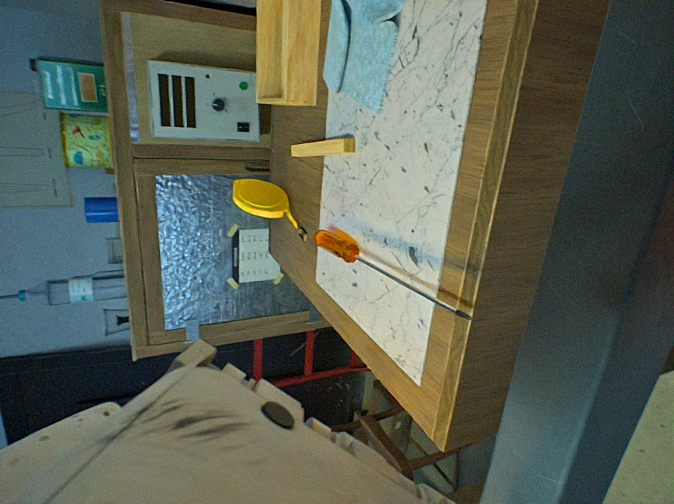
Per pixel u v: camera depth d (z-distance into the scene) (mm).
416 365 471
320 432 80
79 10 1572
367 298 560
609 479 158
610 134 119
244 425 56
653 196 111
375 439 1722
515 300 411
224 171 1316
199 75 1120
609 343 125
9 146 1786
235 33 1198
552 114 349
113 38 1082
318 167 678
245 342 2405
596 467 149
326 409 2738
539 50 320
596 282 126
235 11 1327
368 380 2719
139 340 1380
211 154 1282
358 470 66
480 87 359
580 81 350
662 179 109
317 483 53
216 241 1385
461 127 379
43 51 1732
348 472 63
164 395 56
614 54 117
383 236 512
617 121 117
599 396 131
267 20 747
